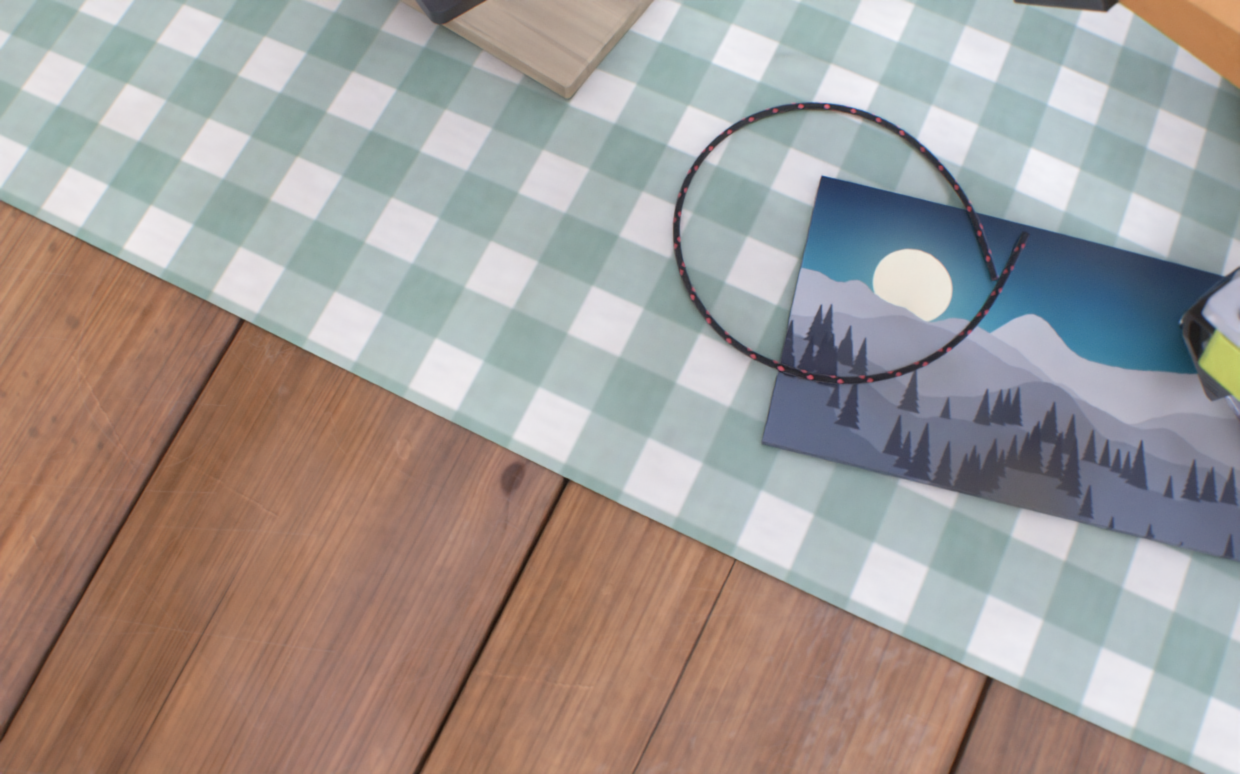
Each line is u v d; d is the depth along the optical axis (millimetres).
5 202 509
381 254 494
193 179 508
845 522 452
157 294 492
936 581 444
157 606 449
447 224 497
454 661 440
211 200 505
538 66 507
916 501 454
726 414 468
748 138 507
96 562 456
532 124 512
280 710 436
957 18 526
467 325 482
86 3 542
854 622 441
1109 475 451
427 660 441
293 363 480
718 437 465
